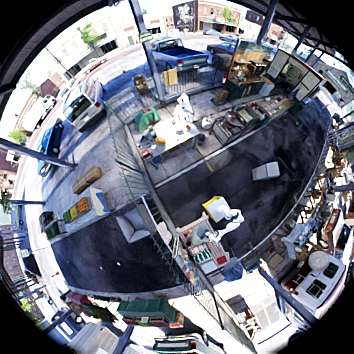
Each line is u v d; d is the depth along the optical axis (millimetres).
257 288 1385
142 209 1945
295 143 2283
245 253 1880
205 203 2211
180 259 1131
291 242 1120
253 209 2148
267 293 1175
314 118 2271
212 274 1865
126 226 1841
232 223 1039
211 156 2621
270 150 2410
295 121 2315
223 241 2083
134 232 1856
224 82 2366
